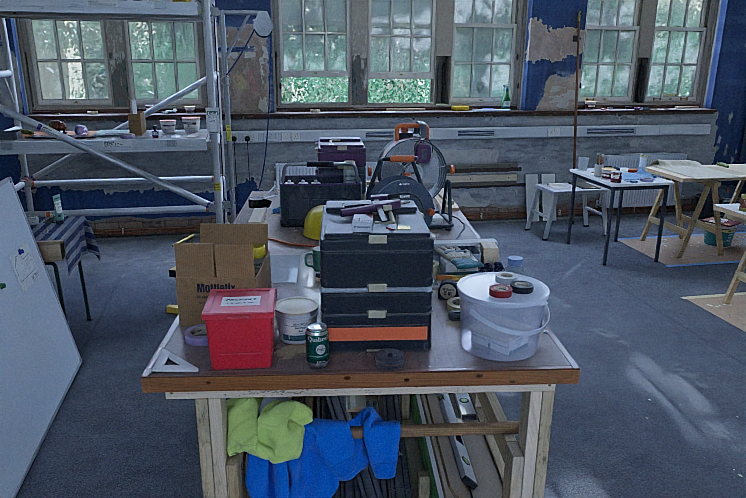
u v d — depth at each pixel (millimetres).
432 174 3346
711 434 3227
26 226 3567
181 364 1847
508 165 7097
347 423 2131
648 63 7268
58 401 3409
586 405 3480
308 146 6612
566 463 2988
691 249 6257
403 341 1945
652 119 7317
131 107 4872
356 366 1863
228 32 6141
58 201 4087
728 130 7559
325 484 2138
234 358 1822
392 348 1921
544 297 1872
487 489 2456
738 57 7309
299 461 2107
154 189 6425
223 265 2057
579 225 7085
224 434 1992
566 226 7040
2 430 2755
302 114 6461
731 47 7255
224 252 2041
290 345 1989
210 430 1961
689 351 4122
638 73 7375
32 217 4075
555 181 7296
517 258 2134
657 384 3708
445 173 3288
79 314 4598
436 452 2330
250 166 6551
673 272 5600
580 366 3911
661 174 6042
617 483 2853
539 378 1867
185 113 6330
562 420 3336
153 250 6065
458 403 3007
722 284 5321
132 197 6404
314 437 2104
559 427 3274
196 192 6517
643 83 7353
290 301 2051
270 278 2371
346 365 1868
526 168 7177
